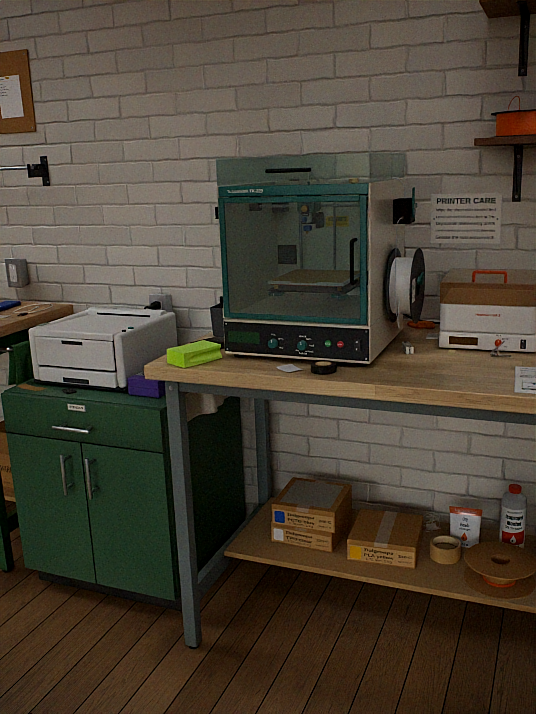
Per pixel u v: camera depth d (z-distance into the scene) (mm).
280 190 1742
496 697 1903
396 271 1849
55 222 2738
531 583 2027
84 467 2243
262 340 1862
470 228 2170
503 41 2011
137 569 2268
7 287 2907
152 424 2102
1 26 2609
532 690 1923
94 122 2565
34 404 2254
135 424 2125
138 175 2553
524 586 2014
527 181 2081
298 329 1816
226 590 2433
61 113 2607
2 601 2410
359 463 2514
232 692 1958
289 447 2603
